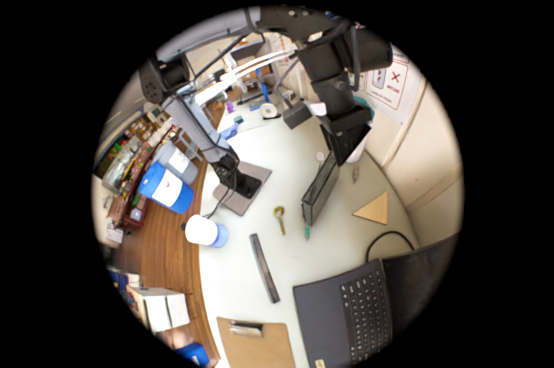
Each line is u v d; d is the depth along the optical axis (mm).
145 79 59
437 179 119
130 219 1547
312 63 89
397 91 134
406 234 208
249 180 404
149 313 323
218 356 471
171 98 117
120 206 1257
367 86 216
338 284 204
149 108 4665
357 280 194
